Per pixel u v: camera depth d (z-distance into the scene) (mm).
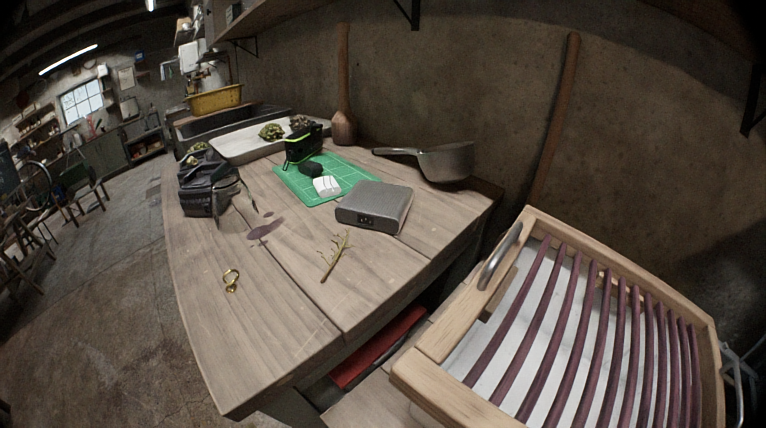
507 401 322
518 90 407
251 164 615
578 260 298
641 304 236
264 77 1146
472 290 244
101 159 2445
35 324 562
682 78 142
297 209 436
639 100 232
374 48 603
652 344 163
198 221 402
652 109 218
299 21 751
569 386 159
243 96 1493
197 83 2600
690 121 162
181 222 399
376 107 710
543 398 312
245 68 1290
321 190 450
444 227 399
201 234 371
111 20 1399
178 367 804
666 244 270
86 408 424
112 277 1146
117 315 926
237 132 794
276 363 213
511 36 355
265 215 419
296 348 229
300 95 972
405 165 600
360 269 323
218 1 922
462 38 429
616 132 294
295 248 353
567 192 422
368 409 333
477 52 425
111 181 2636
